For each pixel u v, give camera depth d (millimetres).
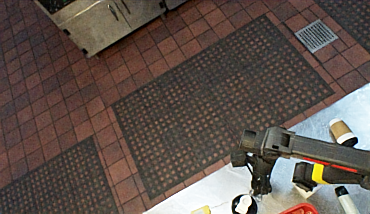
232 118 2307
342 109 1221
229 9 2734
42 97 2914
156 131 2435
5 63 3255
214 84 2465
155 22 2909
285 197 1148
